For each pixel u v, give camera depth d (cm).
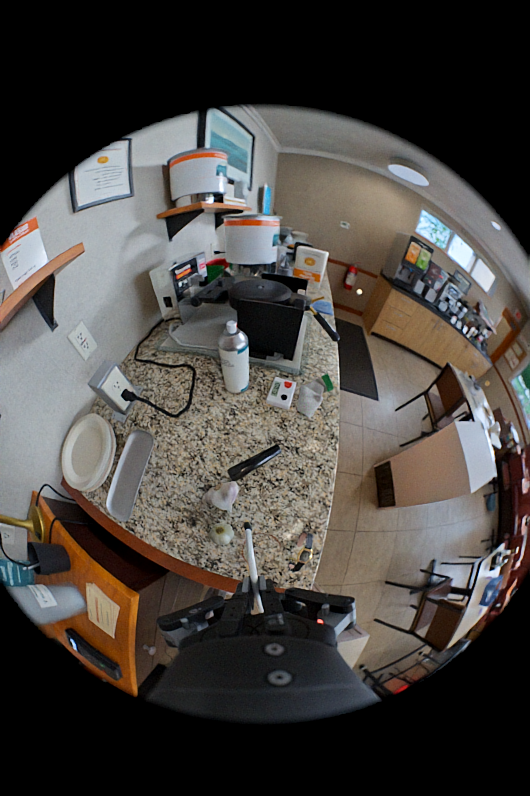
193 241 59.5
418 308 149.1
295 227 153.5
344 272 195.9
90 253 19.0
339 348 197.3
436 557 77.9
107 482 32.7
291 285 53.8
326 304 74.8
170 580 31.3
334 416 45.4
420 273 110.5
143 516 30.4
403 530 99.8
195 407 44.7
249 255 52.0
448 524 93.4
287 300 44.8
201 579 25.1
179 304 45.5
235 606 6.9
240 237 45.0
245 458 39.1
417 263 102.1
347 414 152.5
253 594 11.4
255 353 52.0
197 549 28.6
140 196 17.1
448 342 159.8
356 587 79.5
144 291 49.8
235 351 33.9
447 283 101.0
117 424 40.8
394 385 176.2
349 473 126.4
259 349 52.5
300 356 53.9
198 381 48.8
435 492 59.8
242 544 30.0
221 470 37.4
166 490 34.1
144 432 39.2
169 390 47.0
